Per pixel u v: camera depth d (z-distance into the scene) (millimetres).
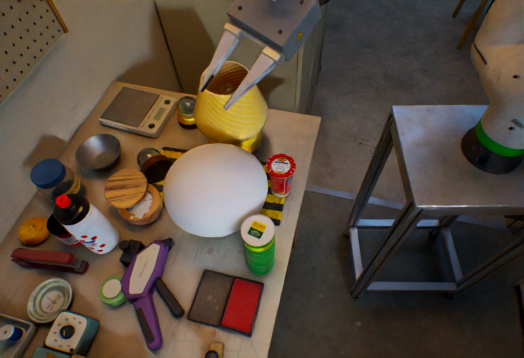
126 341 734
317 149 2112
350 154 2085
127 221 881
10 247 852
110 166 954
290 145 995
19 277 812
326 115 2254
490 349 1516
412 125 1014
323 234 1817
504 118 804
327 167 2040
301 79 1422
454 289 1519
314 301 1642
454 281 1552
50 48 889
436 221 1690
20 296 788
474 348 1519
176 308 734
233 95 532
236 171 691
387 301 1634
